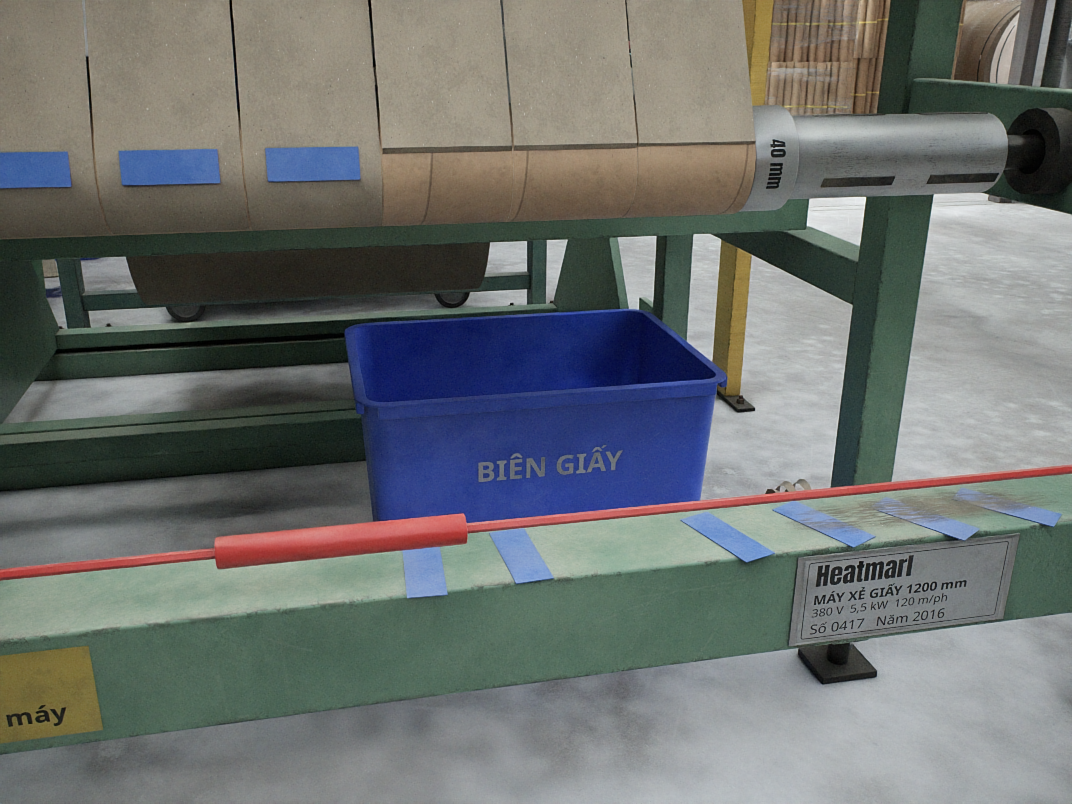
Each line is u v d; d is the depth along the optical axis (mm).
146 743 1351
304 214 790
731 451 2290
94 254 1251
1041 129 936
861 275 1316
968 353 2990
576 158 814
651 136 823
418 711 1416
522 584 635
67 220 753
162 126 747
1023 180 965
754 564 669
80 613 598
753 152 845
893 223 1250
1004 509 731
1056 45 996
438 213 817
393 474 1491
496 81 798
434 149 787
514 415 1495
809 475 2169
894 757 1332
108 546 1860
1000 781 1292
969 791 1274
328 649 621
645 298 2715
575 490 1571
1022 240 4590
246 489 2090
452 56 792
